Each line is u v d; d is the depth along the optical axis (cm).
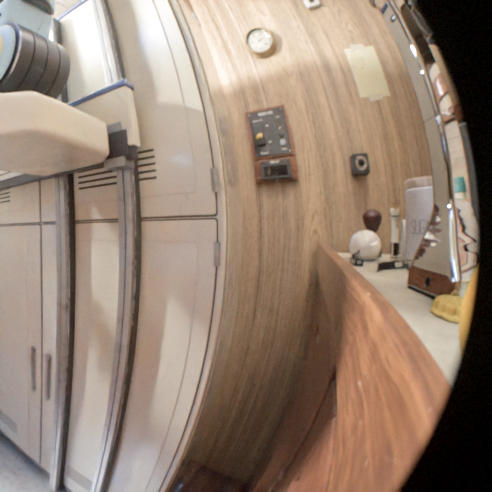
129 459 35.3
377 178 19.9
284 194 46.1
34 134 25.1
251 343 53.2
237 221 35.1
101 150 31.0
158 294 34.8
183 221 31.7
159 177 34.2
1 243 70.0
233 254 31.3
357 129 22.9
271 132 46.0
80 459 45.6
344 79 22.1
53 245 53.7
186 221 31.3
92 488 38.4
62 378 47.7
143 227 37.0
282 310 45.9
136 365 37.1
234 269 33.0
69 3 82.7
